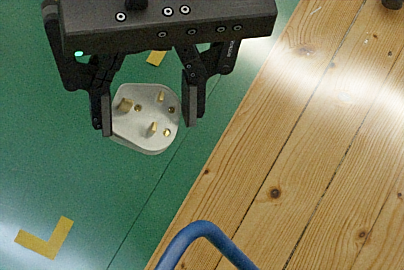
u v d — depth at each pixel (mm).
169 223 966
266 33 666
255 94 1004
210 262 952
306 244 957
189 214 967
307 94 1004
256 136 991
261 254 954
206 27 648
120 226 966
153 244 960
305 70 1012
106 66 741
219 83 1010
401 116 996
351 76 1009
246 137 991
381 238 958
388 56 1016
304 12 1032
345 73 1011
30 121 999
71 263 955
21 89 1010
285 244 957
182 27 643
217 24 647
